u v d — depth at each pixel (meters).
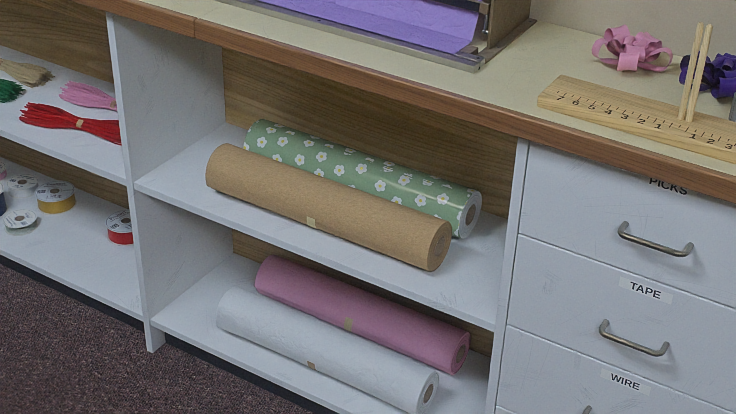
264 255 2.522
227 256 2.561
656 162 1.447
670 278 1.560
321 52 1.699
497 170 2.031
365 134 2.169
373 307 2.263
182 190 2.131
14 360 2.375
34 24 2.577
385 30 1.745
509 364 1.820
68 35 2.527
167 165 2.211
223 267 2.527
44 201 2.674
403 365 2.106
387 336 2.237
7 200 2.747
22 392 2.289
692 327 1.580
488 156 2.027
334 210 1.946
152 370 2.360
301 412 2.262
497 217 2.078
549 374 1.781
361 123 2.160
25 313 2.516
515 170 1.619
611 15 1.759
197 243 2.428
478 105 1.563
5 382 2.314
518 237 1.678
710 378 1.606
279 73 2.217
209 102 2.296
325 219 1.959
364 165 2.051
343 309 2.283
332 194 1.959
